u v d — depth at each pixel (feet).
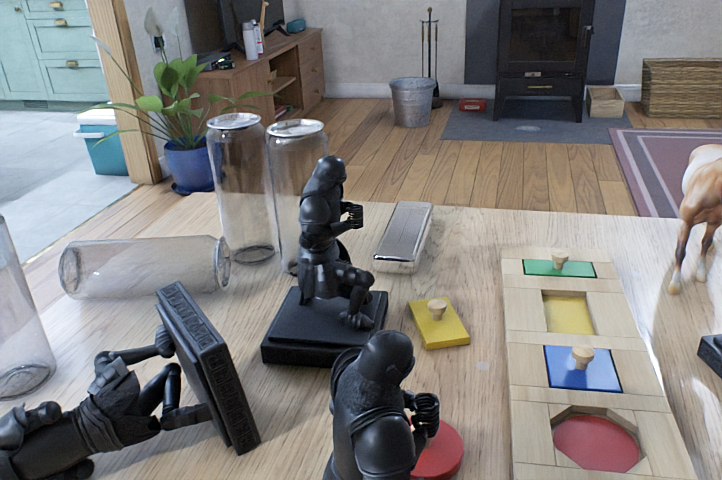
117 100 9.510
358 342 1.727
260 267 2.322
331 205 1.619
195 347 1.330
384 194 9.217
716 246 2.286
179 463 1.470
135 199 9.562
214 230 2.640
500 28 11.332
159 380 1.548
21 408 1.314
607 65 12.912
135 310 2.095
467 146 11.023
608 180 9.257
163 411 1.469
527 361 1.679
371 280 1.703
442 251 2.362
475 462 1.426
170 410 1.466
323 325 1.811
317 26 14.138
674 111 11.845
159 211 9.077
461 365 1.743
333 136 11.984
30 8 13.680
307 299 1.905
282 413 1.605
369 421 0.849
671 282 2.000
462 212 2.674
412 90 11.791
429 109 12.224
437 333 1.838
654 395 1.535
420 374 1.717
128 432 1.389
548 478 1.323
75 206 9.422
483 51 13.408
